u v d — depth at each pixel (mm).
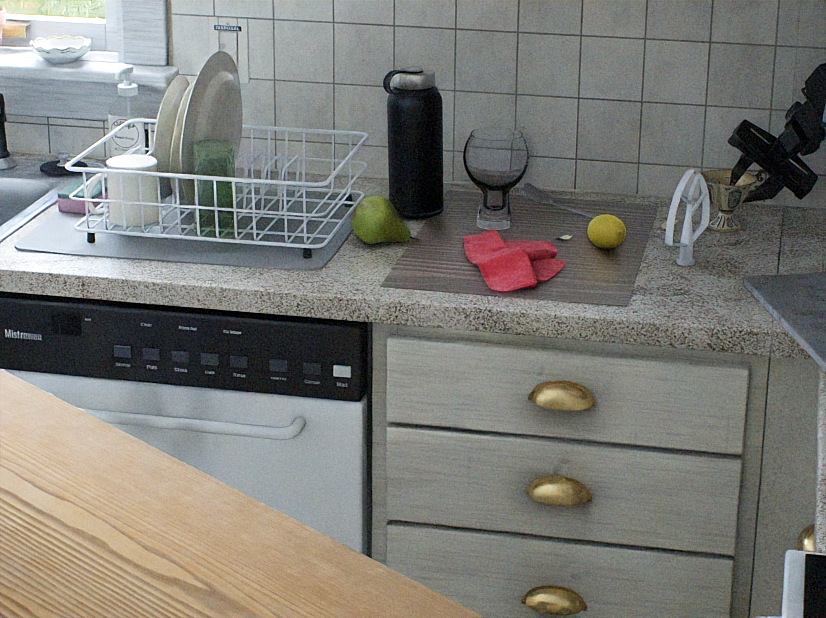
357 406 2767
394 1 3187
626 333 2632
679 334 2615
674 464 2696
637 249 2922
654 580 2765
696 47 3104
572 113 3186
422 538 2824
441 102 3032
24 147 3426
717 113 3133
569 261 2863
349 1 3204
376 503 2844
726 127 3138
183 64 3306
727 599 2750
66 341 2828
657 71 3131
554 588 2802
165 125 2961
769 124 3121
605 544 2775
